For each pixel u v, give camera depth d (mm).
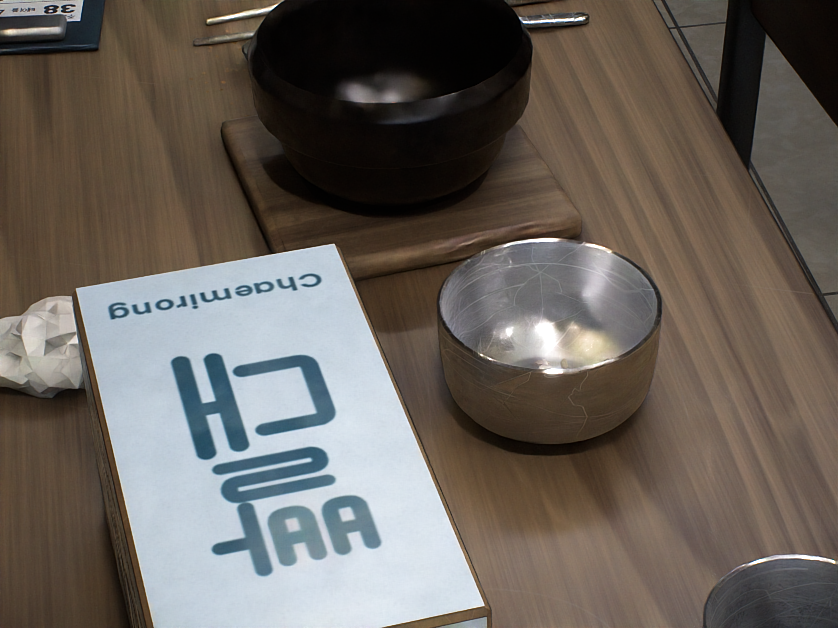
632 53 1196
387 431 742
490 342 963
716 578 849
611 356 955
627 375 887
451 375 909
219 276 821
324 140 996
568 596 843
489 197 1054
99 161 1117
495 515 883
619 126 1132
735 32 1350
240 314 801
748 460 907
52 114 1158
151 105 1163
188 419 750
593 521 878
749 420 929
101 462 814
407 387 954
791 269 1021
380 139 987
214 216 1072
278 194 1061
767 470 902
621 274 940
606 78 1174
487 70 1079
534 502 889
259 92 1018
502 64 1062
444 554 690
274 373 771
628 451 914
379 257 1016
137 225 1067
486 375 884
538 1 1245
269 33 1050
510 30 1048
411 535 698
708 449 914
